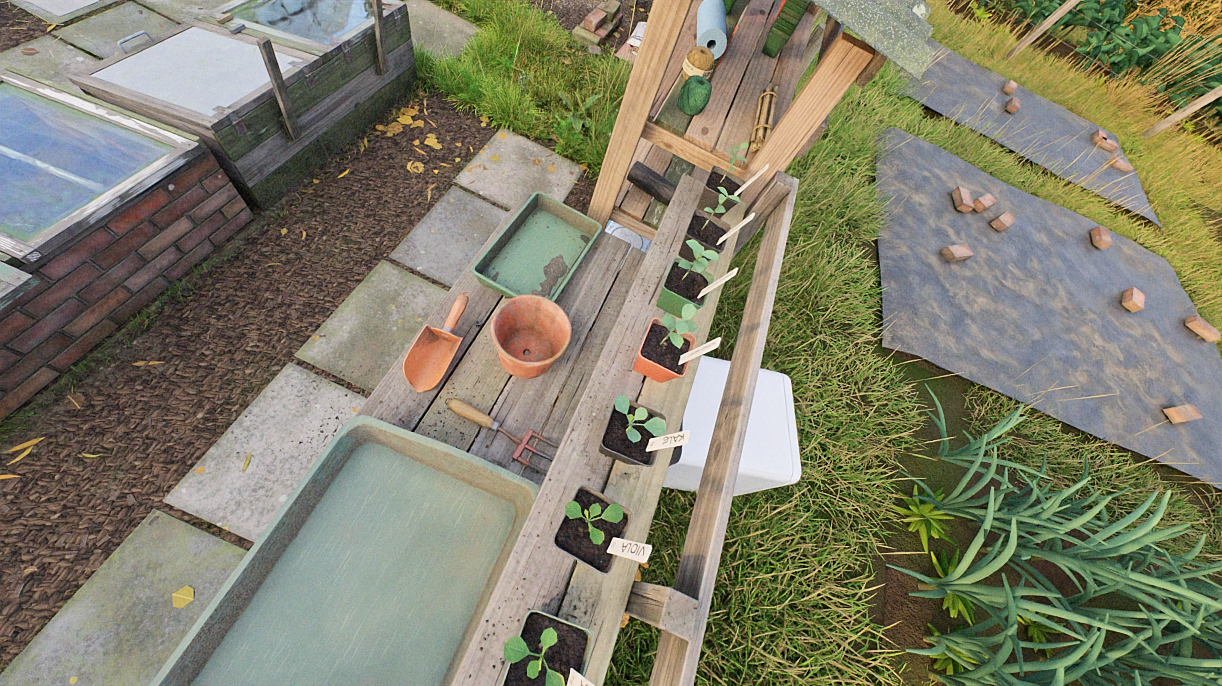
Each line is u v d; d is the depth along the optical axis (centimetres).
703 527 61.2
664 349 75.3
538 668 48.0
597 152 269.9
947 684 166.6
